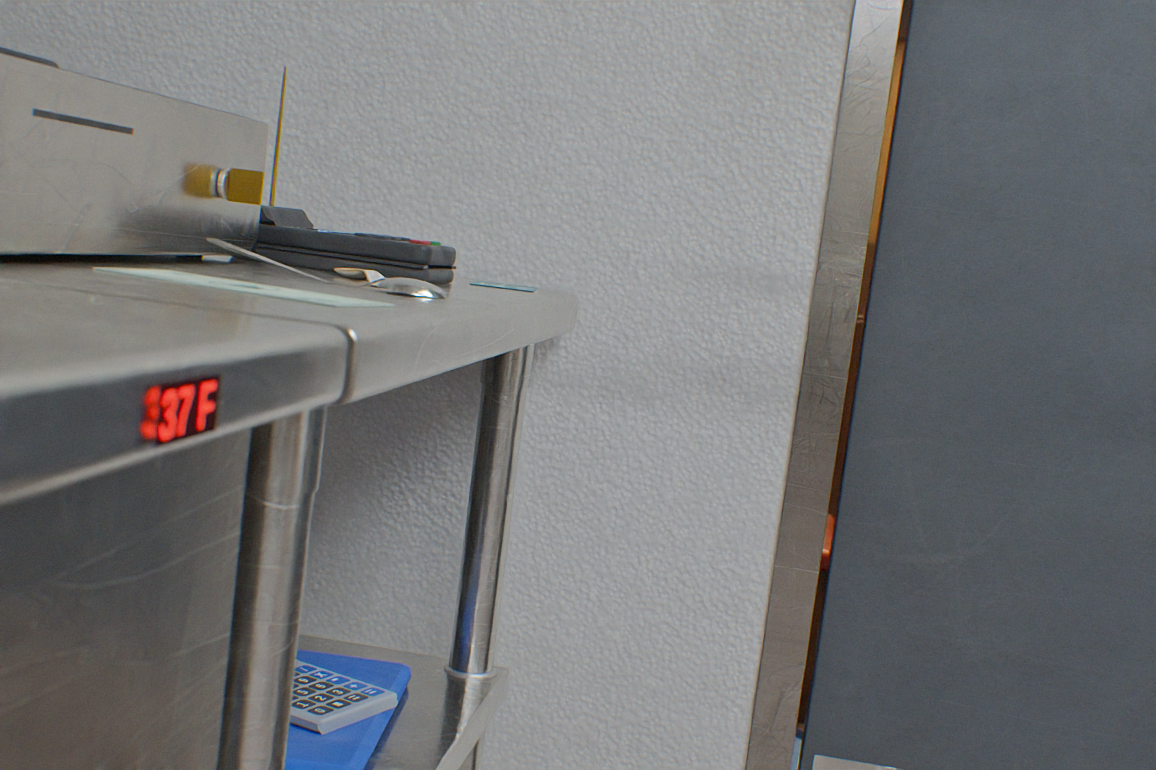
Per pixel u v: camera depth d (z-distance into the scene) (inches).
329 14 54.93
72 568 20.10
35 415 15.26
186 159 39.05
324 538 56.93
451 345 34.03
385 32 54.71
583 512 55.45
